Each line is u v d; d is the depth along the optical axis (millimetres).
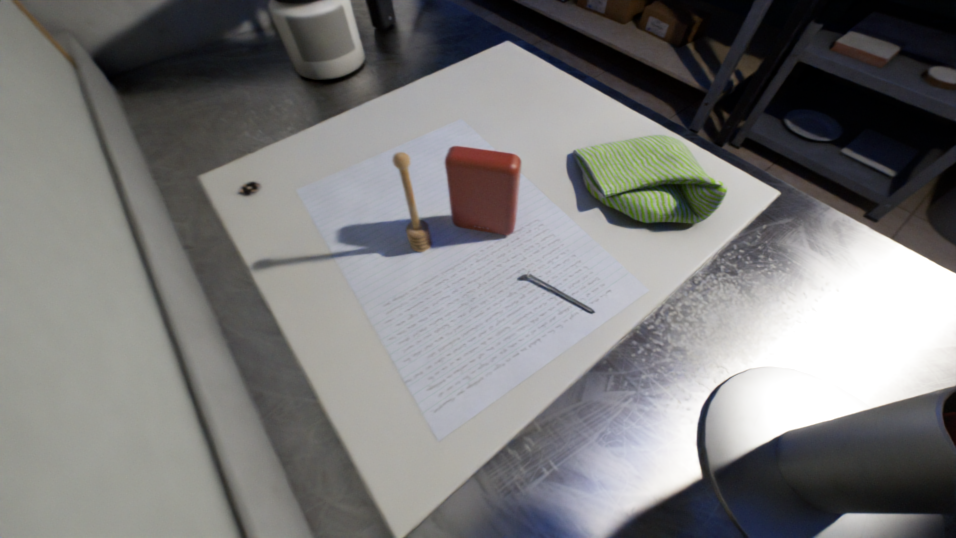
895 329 314
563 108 477
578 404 287
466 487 258
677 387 292
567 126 457
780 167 1540
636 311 316
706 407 282
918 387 287
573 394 291
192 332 271
